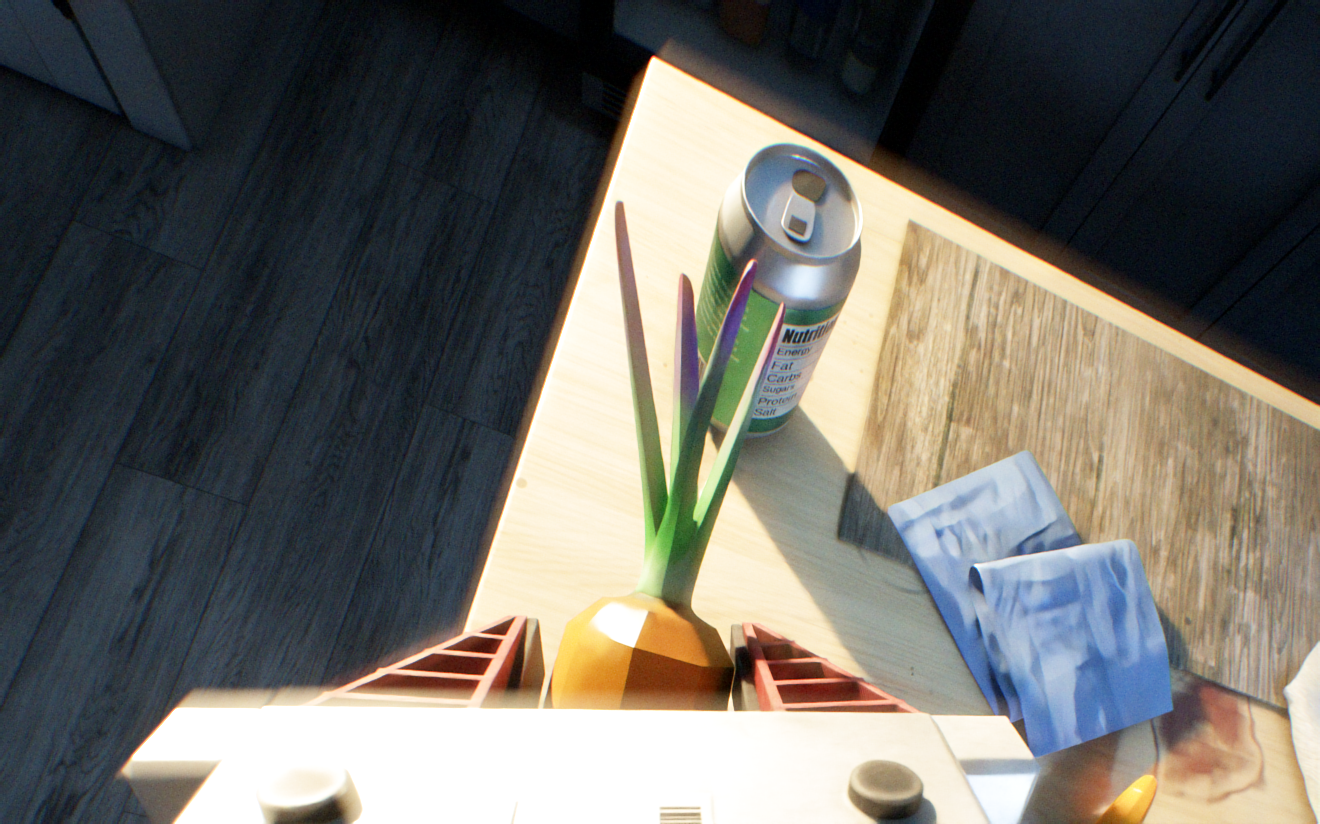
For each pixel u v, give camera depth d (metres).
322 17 1.332
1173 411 0.531
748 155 0.459
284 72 1.298
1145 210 1.443
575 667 0.117
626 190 0.431
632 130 0.438
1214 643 0.510
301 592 1.185
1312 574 0.548
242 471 1.185
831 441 0.447
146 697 1.102
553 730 0.063
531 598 0.380
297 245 1.261
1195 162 1.350
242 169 1.253
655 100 0.445
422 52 1.378
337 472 1.227
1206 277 1.540
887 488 0.450
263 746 0.058
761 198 0.315
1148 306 1.616
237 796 0.053
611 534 0.398
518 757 0.060
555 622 0.382
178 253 1.204
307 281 1.257
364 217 1.302
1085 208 1.454
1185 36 1.183
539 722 0.064
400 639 1.218
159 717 1.103
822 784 0.061
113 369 1.152
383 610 1.217
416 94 1.363
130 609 1.112
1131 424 0.517
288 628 1.171
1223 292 1.554
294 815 0.050
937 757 0.066
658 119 0.444
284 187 1.269
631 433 0.410
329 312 1.261
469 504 1.283
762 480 0.429
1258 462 0.549
